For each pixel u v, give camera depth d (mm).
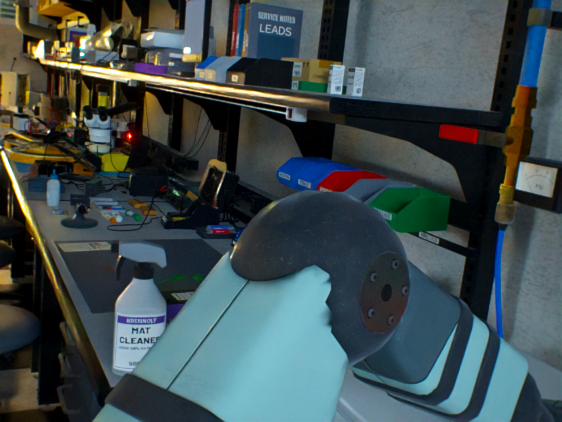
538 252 1395
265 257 301
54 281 1580
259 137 2703
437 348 363
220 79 1707
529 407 452
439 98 1687
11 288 3724
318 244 295
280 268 296
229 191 2374
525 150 860
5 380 2675
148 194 2685
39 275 2614
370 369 374
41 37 5576
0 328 1958
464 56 1604
